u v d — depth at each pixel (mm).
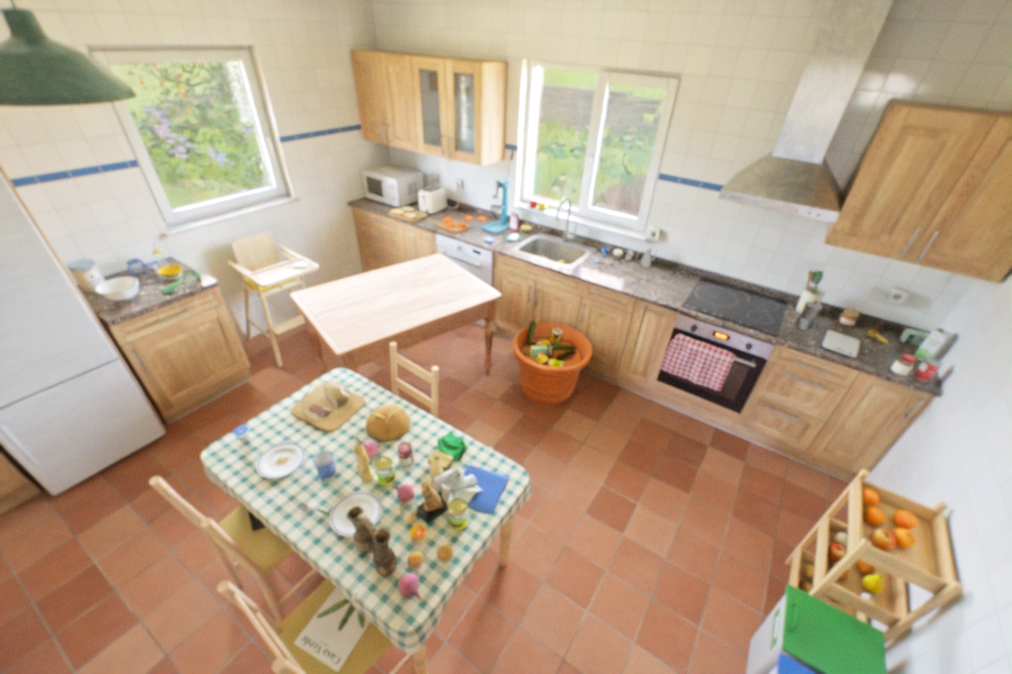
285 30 3228
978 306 2303
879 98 2312
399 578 1542
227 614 2097
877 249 2363
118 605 2107
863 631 1723
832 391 2611
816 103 2284
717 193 2957
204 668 1922
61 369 2327
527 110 3499
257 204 3570
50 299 2190
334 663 1574
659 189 3152
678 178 3046
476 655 2008
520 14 3098
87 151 2580
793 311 2894
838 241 2441
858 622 1749
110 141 2649
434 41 3563
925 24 2105
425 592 1508
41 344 2223
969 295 2449
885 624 1811
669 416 3322
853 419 2626
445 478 1809
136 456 2807
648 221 3308
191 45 2871
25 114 2330
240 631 2042
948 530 1787
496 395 3423
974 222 2107
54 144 2459
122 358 2750
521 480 1898
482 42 3347
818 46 2177
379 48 3888
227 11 2898
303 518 1709
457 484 1816
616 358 3381
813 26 2318
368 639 1643
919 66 2180
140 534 2395
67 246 2657
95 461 2621
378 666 1957
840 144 2488
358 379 2379
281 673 1201
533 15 3054
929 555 1746
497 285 3702
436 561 1596
